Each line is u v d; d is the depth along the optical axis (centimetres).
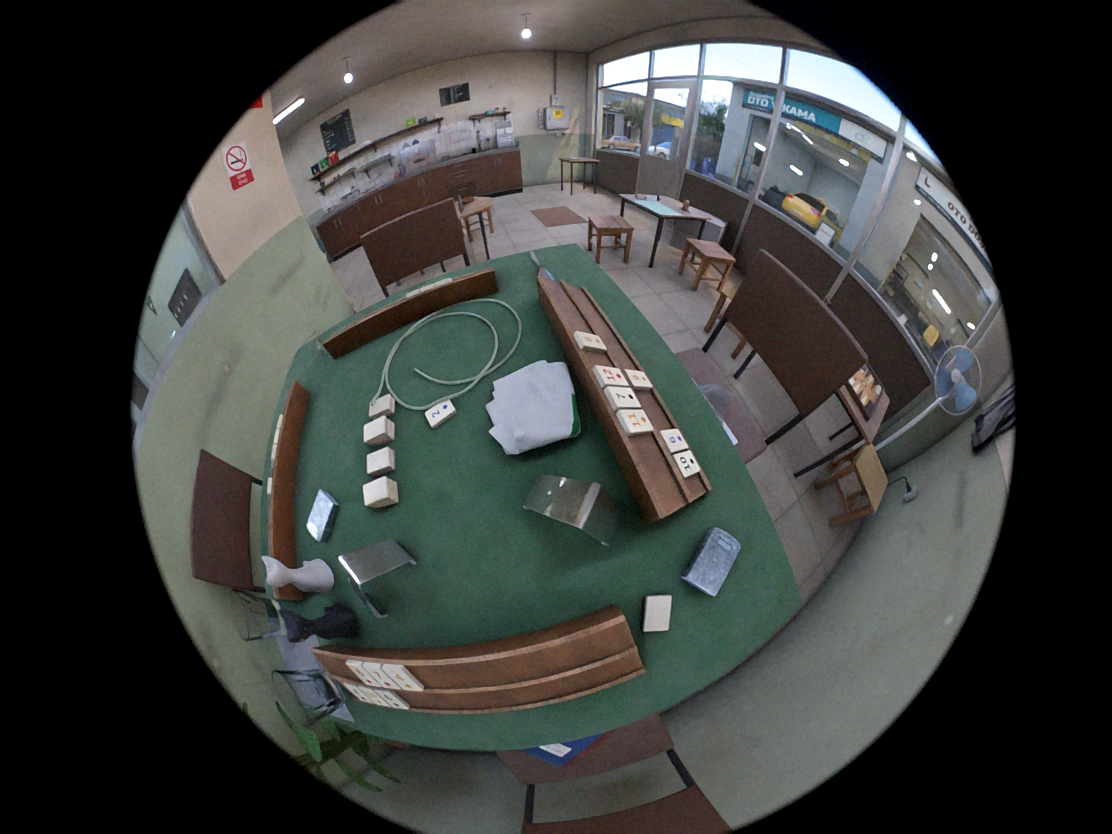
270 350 62.0
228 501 21.8
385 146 179.0
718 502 26.4
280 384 69.6
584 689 15.7
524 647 15.4
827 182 450.2
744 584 21.2
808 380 45.1
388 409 30.8
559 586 22.4
